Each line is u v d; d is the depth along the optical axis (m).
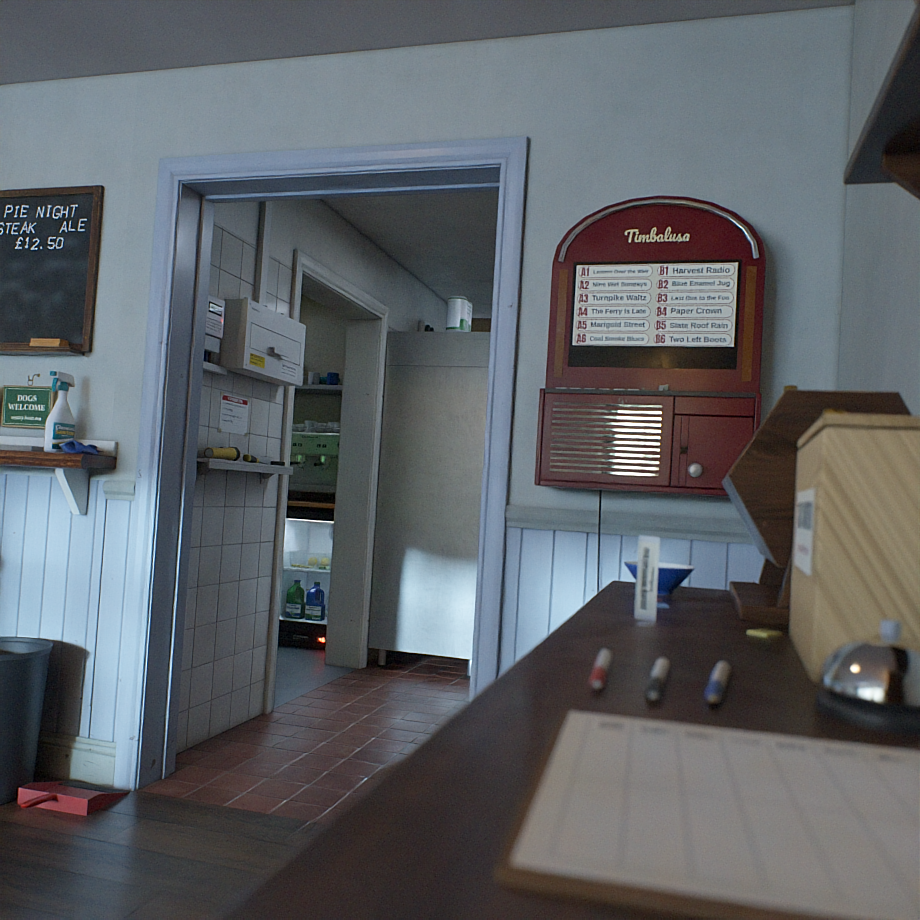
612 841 0.300
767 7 2.304
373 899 0.254
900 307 1.551
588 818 0.320
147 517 2.777
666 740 0.434
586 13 2.384
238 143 2.768
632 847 0.295
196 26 2.576
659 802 0.342
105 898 2.036
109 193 2.897
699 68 2.373
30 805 2.447
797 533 0.812
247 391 3.492
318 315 5.966
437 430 4.816
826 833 0.320
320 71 2.699
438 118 2.581
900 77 0.868
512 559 2.450
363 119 2.649
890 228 1.672
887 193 1.717
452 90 2.573
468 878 0.272
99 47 2.738
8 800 2.577
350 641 4.824
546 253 2.467
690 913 0.255
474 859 0.286
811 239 2.270
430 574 4.784
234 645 3.491
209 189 2.870
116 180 2.892
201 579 3.233
